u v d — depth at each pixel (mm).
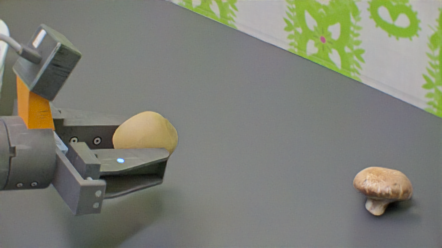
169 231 749
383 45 869
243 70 954
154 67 975
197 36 1025
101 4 1116
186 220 759
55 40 655
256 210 762
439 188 764
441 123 844
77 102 929
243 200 775
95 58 1003
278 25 974
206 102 908
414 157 804
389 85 887
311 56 956
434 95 847
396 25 844
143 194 793
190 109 900
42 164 679
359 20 879
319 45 939
